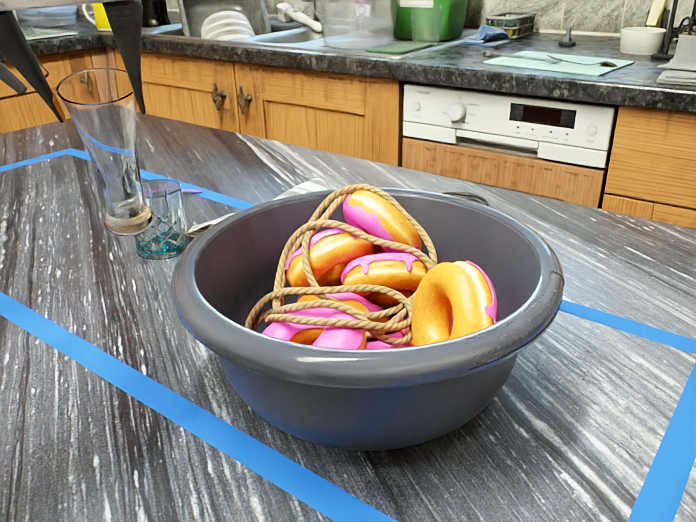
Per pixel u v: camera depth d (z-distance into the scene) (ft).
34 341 2.398
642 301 2.585
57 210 3.606
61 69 5.886
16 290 2.762
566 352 2.273
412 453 1.836
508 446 1.854
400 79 4.331
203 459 1.829
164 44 5.570
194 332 1.610
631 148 3.695
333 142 5.010
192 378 2.174
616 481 1.727
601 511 1.637
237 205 3.625
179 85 5.777
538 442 1.867
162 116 6.125
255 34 6.568
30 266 2.970
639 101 3.501
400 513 1.643
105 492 1.724
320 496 1.697
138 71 1.957
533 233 2.014
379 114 4.628
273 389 1.630
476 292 1.653
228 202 3.670
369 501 1.680
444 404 1.623
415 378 1.427
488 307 1.634
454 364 1.440
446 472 1.767
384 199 2.143
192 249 1.951
